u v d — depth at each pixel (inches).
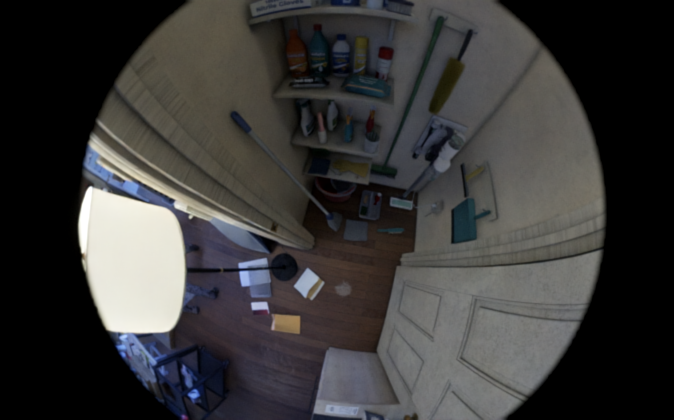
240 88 16.19
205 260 58.04
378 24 15.80
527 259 12.20
